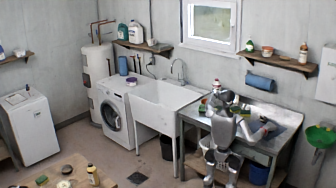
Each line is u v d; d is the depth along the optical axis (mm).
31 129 3177
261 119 2484
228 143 2230
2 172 3148
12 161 3379
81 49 3839
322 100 2110
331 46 1984
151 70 3735
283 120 2487
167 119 2847
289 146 2639
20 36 3343
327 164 2376
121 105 3398
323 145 2007
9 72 3353
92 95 4028
